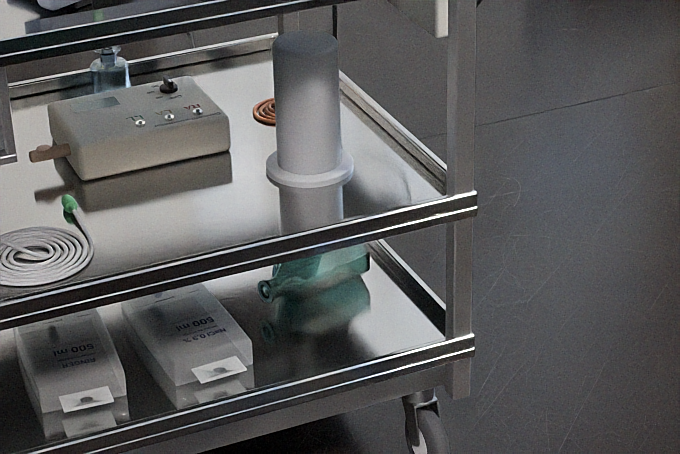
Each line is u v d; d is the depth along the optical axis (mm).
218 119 2098
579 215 2782
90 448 1905
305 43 1991
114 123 2090
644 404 2305
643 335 2457
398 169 2069
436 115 3137
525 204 2821
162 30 1710
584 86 3235
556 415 2287
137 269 1831
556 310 2524
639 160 2953
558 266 2638
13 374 2051
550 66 3323
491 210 2805
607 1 3620
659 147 2996
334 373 2003
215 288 2218
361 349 2080
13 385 2030
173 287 1855
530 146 3013
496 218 2781
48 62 3406
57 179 2069
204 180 2057
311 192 2022
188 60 2366
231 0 1727
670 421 2268
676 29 3472
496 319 2506
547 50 3394
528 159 2968
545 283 2594
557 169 2931
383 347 2083
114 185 2051
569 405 2307
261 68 2353
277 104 2019
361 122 2190
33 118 2227
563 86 3237
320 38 2003
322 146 2026
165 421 1932
